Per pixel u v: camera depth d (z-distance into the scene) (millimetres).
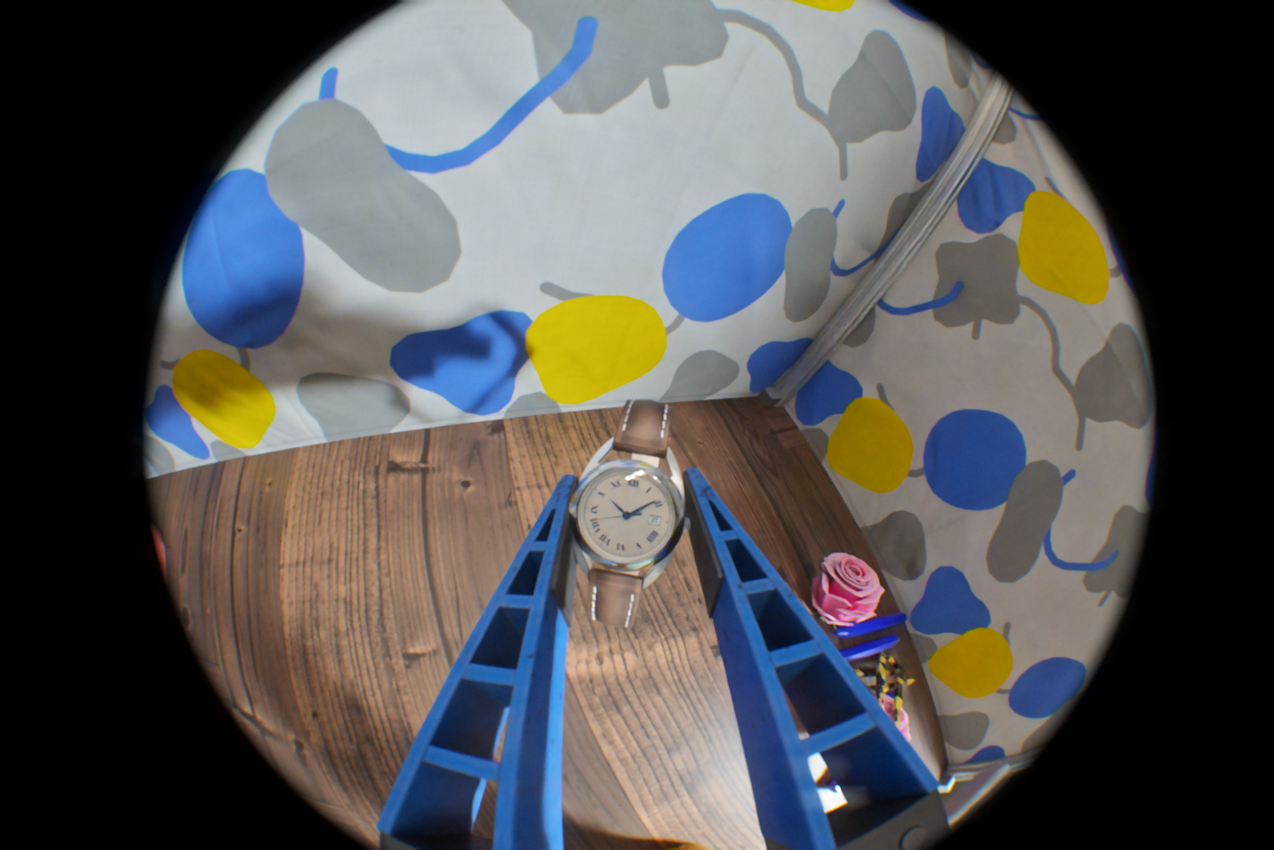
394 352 124
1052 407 95
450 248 98
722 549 61
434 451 173
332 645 80
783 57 56
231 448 82
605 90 65
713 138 94
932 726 133
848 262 192
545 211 104
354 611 98
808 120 87
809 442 322
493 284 123
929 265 167
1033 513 111
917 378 203
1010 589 119
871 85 62
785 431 319
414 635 107
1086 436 67
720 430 281
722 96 75
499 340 153
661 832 72
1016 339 116
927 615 191
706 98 75
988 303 131
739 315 210
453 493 163
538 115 67
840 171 117
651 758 106
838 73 59
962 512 172
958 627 157
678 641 156
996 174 75
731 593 51
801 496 266
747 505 238
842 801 87
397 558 127
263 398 86
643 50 52
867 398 252
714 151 100
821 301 227
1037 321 95
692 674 145
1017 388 123
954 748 100
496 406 195
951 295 158
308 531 105
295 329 78
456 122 56
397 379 138
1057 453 93
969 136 70
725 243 151
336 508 123
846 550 245
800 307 225
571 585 67
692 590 180
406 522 140
